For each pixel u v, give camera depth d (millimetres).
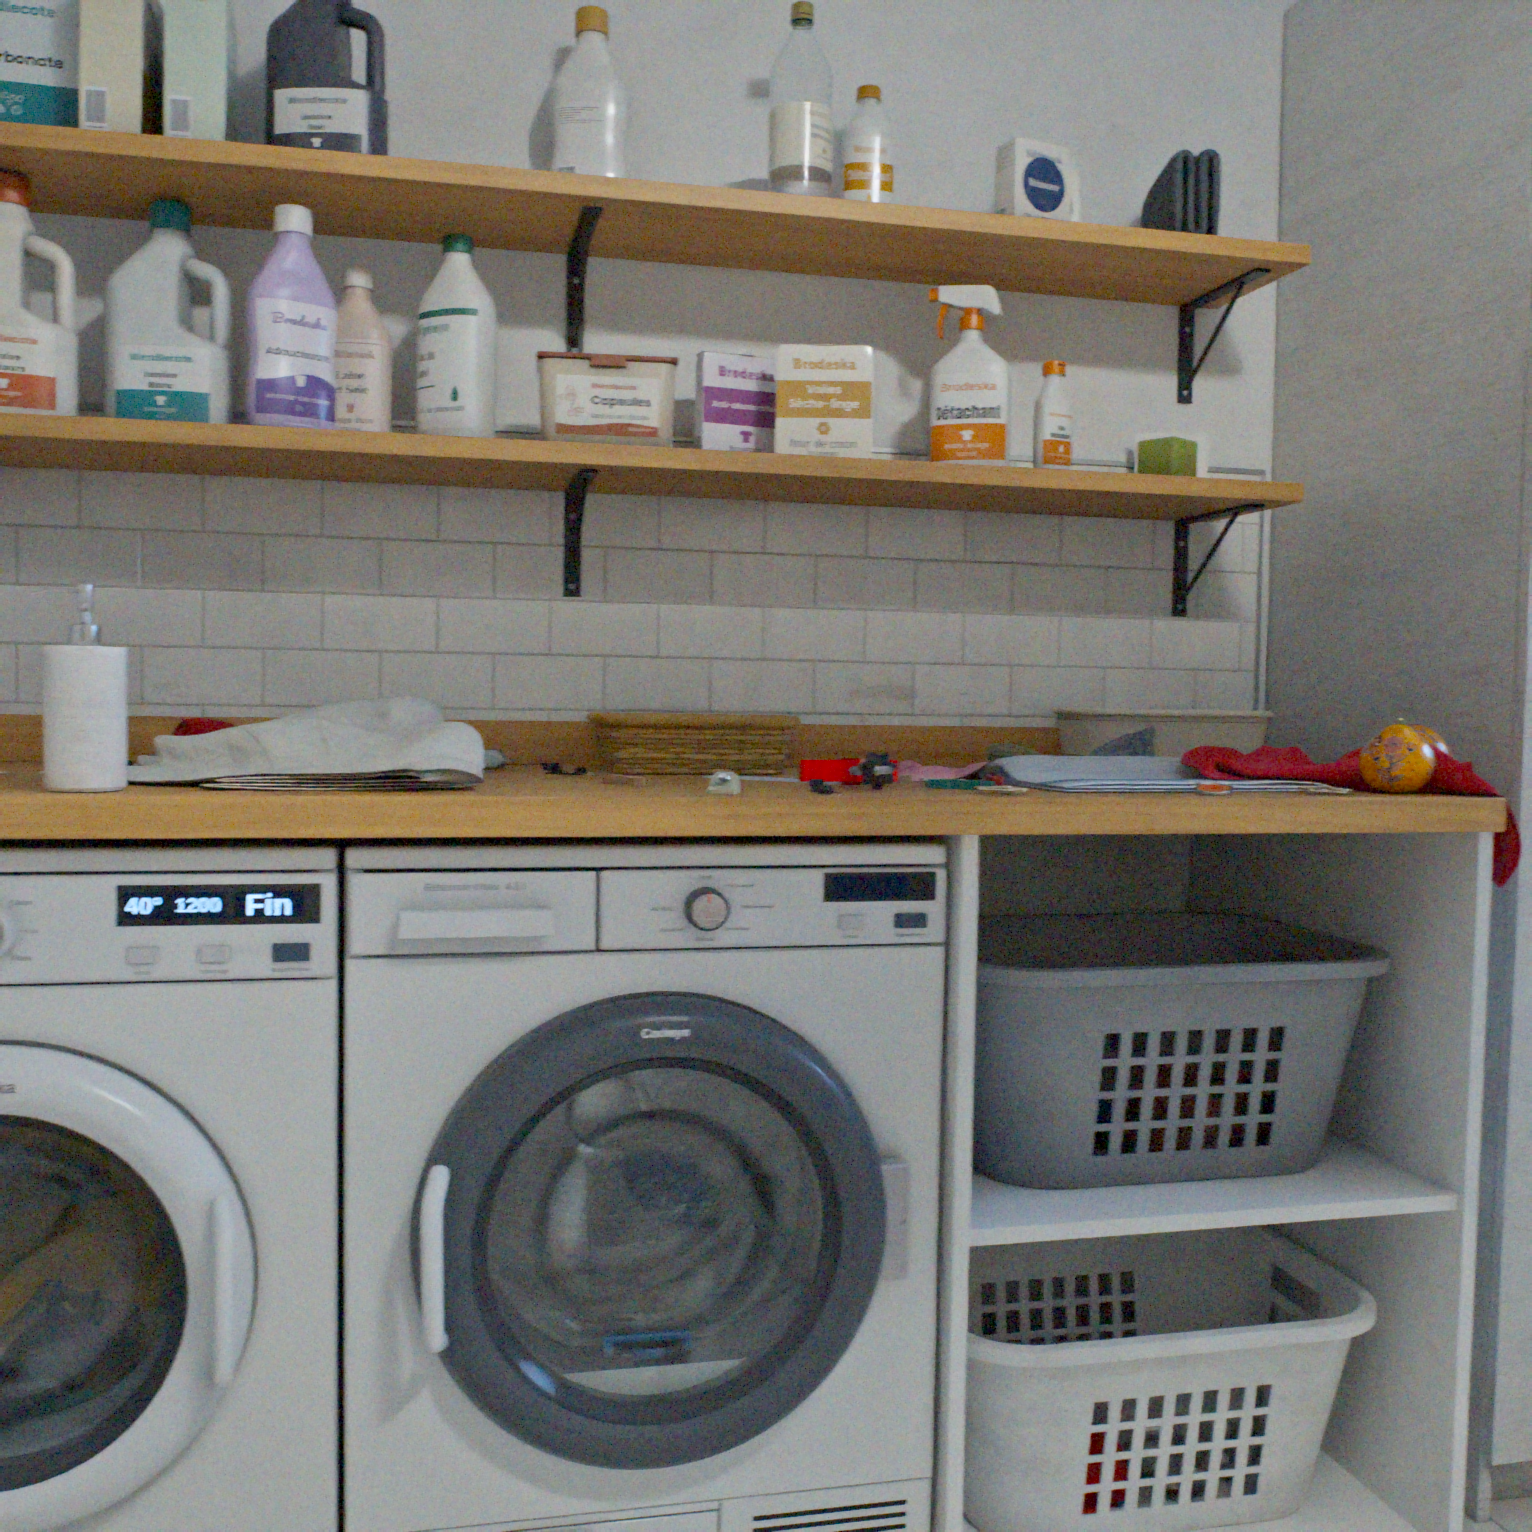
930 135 2091
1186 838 2232
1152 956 2000
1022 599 2151
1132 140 2160
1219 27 2183
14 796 1265
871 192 1957
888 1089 1497
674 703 2043
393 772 1390
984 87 2105
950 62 2092
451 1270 1359
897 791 1534
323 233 1904
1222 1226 1579
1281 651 2204
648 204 1774
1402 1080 1742
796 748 2068
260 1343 1370
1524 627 1714
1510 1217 1741
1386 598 1962
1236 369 2214
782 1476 1491
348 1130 1379
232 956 1345
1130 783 1591
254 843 1382
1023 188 1920
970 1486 1691
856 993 1485
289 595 1922
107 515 1868
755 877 1452
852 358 1871
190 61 1676
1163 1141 1754
